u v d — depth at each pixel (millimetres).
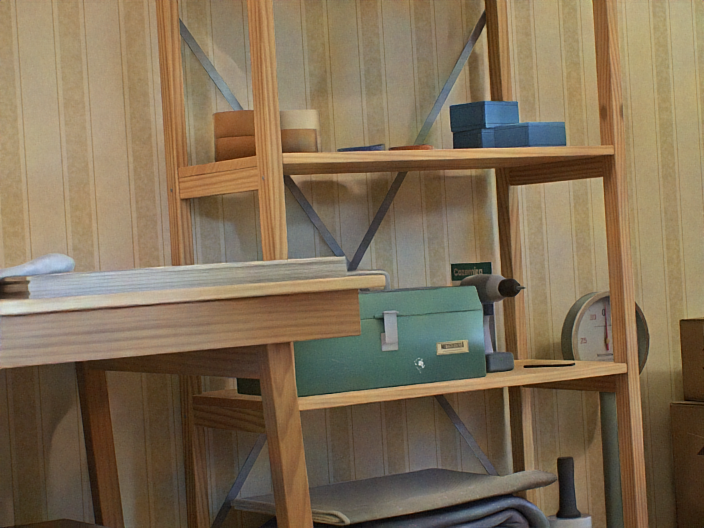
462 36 3739
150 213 3329
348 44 3582
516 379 3269
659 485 4007
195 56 3390
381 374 3165
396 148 3460
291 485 2592
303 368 3083
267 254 3011
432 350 3223
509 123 3574
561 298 3866
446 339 3239
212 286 2488
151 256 3327
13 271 2467
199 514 3281
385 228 3618
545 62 3860
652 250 4015
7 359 2331
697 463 3830
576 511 3440
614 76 3417
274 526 3301
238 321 2522
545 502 3826
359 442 3570
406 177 3650
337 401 3055
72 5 3254
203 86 3398
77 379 3151
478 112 3540
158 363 2899
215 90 3412
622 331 3424
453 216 3713
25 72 3200
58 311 2372
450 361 3242
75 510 3230
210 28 3410
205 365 2764
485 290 3376
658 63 4040
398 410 3624
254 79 3016
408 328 3197
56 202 3226
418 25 3677
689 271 4075
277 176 2999
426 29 3688
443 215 3699
